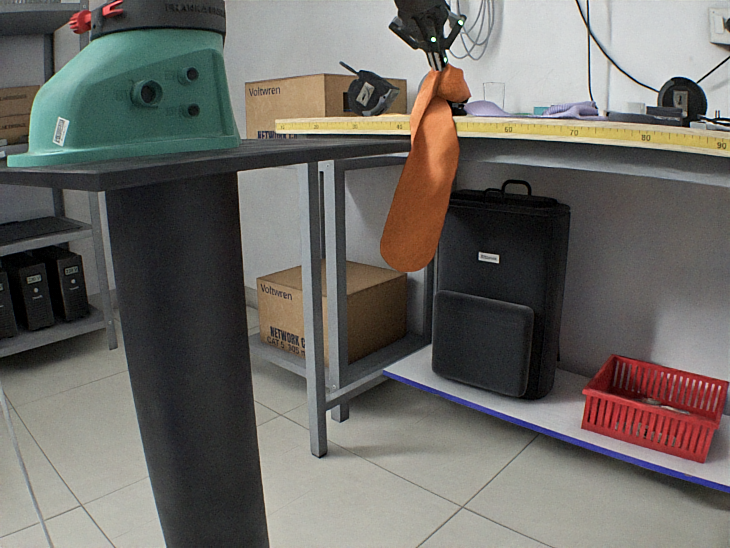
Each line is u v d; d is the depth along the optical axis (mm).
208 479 540
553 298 1184
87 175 289
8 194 1948
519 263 1185
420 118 851
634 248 1243
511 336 1186
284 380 1729
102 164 332
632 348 1292
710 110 1043
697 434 1038
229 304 520
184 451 526
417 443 1374
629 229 1243
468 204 1230
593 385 1117
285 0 1872
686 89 720
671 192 1152
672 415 966
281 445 1372
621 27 1139
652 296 1233
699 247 1129
